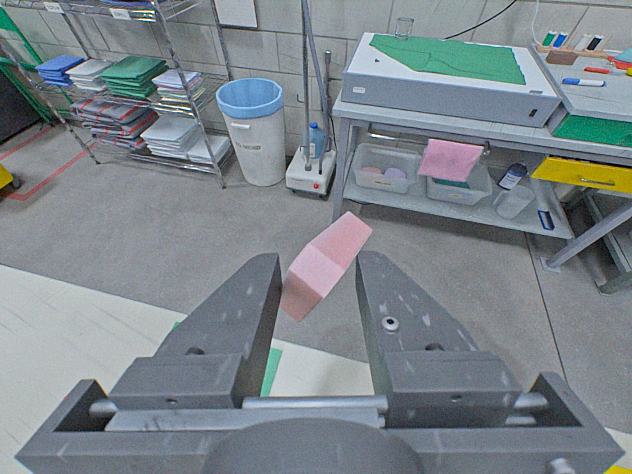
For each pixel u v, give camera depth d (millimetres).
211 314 106
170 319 411
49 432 69
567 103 875
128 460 65
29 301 425
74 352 380
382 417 83
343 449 51
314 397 80
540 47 1124
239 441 55
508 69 1000
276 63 1544
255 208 1720
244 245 1541
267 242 1556
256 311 106
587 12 1089
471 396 70
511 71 993
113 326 403
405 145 1750
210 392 71
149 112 1820
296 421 55
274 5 1328
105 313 415
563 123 890
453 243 1571
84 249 1509
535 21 1146
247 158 1647
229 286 122
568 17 1113
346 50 1409
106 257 1478
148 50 1671
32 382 357
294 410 73
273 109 1431
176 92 1408
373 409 72
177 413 73
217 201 1753
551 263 1451
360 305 134
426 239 1586
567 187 1703
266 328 113
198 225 1627
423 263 1484
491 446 62
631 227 1457
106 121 1657
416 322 98
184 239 1561
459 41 1174
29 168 1929
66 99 2164
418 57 1069
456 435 65
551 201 1504
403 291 114
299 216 1683
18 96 2114
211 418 72
